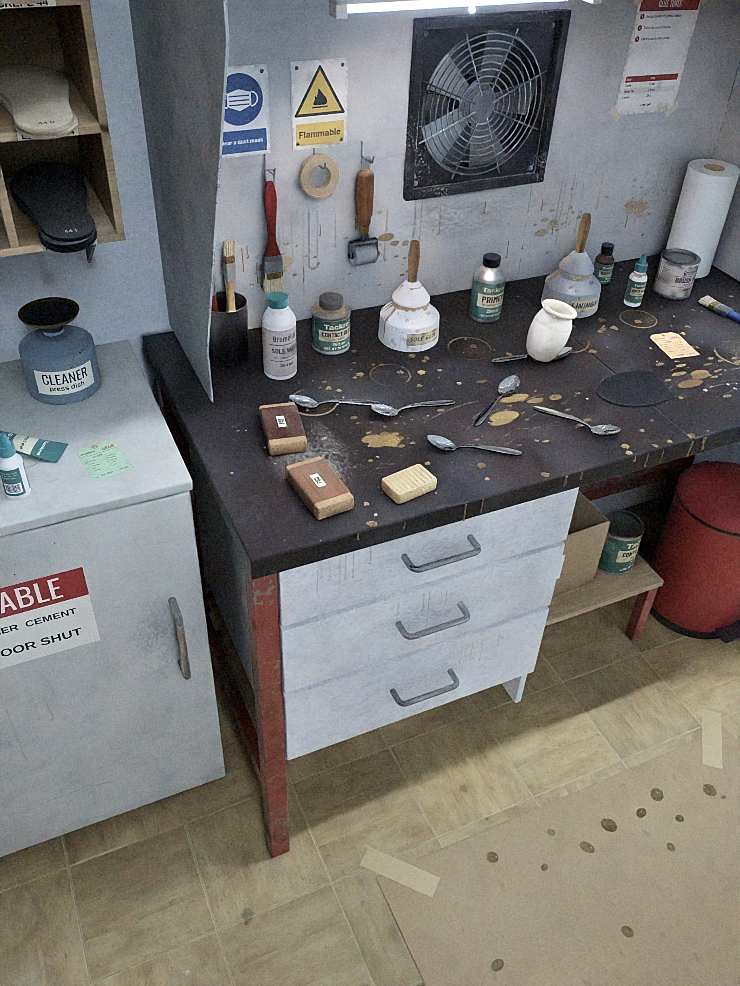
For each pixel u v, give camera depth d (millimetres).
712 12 1673
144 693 1567
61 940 1659
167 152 1325
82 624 1403
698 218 1829
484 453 1398
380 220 1647
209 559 1873
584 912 1732
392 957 1658
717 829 1879
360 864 1790
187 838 1825
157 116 1329
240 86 1391
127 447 1376
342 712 1578
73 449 1367
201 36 1009
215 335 1529
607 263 1828
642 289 1775
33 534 1258
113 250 1544
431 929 1696
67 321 1390
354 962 1648
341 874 1777
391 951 1666
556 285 1738
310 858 1801
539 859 1813
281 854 1805
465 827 1866
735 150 1832
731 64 1765
